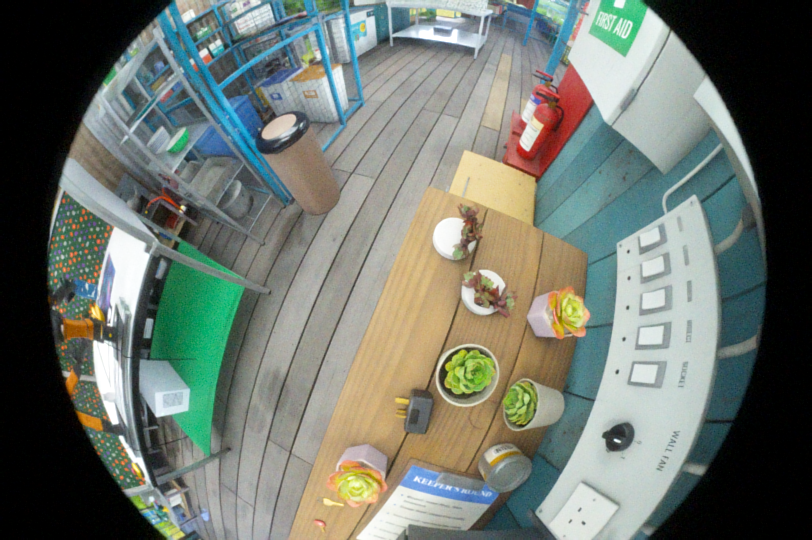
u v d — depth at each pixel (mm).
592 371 274
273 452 957
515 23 4188
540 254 407
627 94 117
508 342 357
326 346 1172
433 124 1644
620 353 195
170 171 489
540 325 330
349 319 1214
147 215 846
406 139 1587
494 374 277
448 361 304
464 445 306
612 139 326
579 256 400
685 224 112
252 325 1196
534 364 343
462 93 1818
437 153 1540
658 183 186
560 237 565
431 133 1609
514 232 414
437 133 1609
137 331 338
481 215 424
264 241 1355
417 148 1556
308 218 1395
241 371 1109
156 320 956
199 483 708
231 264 1312
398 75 1945
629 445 100
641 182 235
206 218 1439
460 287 385
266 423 1018
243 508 714
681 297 112
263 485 851
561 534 74
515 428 268
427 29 2261
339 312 1225
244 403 1046
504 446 288
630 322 196
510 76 2050
